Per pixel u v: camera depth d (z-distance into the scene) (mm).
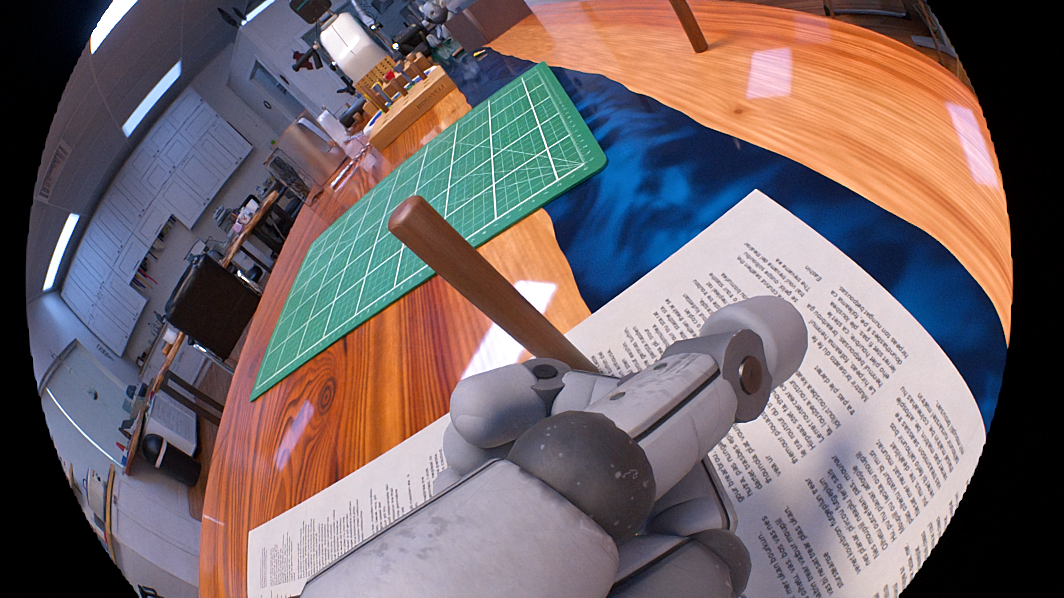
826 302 116
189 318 2090
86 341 3021
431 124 599
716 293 149
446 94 680
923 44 791
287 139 861
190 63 3812
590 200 235
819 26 198
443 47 1367
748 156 179
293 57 3909
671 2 241
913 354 84
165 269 4524
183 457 2590
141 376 3817
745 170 175
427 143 527
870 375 93
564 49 457
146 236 4015
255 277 3215
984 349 59
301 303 459
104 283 3529
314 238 636
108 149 2921
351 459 223
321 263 501
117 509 1073
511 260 246
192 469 2607
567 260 216
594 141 269
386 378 252
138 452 2407
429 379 225
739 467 106
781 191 155
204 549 278
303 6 1249
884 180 121
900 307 95
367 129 911
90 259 3319
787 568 76
